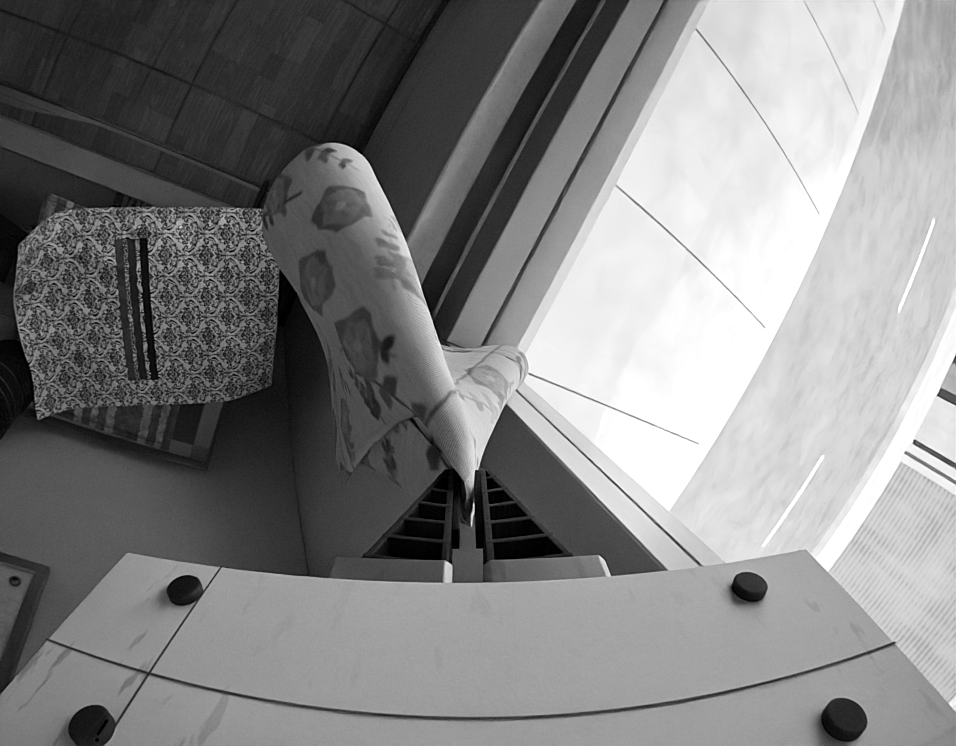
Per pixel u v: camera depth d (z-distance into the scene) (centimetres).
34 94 71.5
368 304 16.9
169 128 96.6
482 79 53.7
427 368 15.2
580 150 41.7
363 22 105.1
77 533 34.2
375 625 5.9
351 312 17.3
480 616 6.2
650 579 6.8
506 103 41.7
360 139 119.6
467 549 27.1
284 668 5.0
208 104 98.5
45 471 37.4
